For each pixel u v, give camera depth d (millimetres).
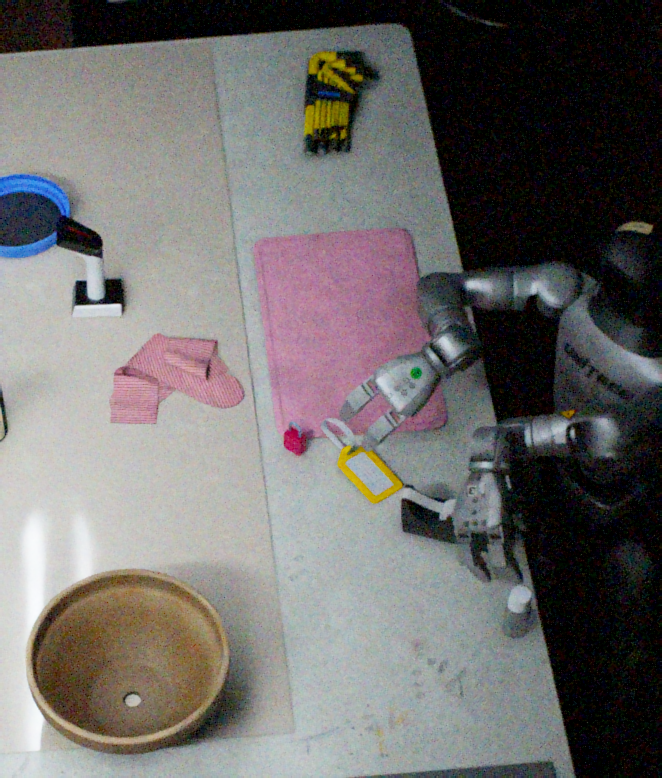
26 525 3012
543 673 2797
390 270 3297
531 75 4986
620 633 3284
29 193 3461
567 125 4864
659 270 2779
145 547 2973
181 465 3066
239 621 2880
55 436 3118
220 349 3211
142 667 2830
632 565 3192
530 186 4740
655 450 3048
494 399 4336
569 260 4582
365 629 2861
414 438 3075
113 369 3198
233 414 3124
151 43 3700
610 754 3722
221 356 3201
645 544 3199
